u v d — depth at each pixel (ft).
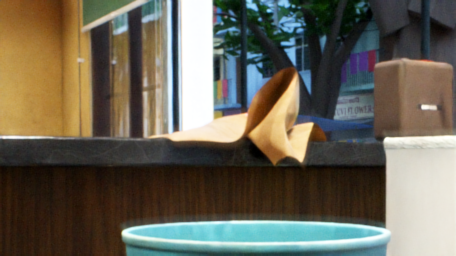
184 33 12.712
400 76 3.873
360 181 4.143
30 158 2.878
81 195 3.458
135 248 1.828
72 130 18.086
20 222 3.342
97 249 3.502
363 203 4.158
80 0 17.282
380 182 4.203
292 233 2.276
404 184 2.251
